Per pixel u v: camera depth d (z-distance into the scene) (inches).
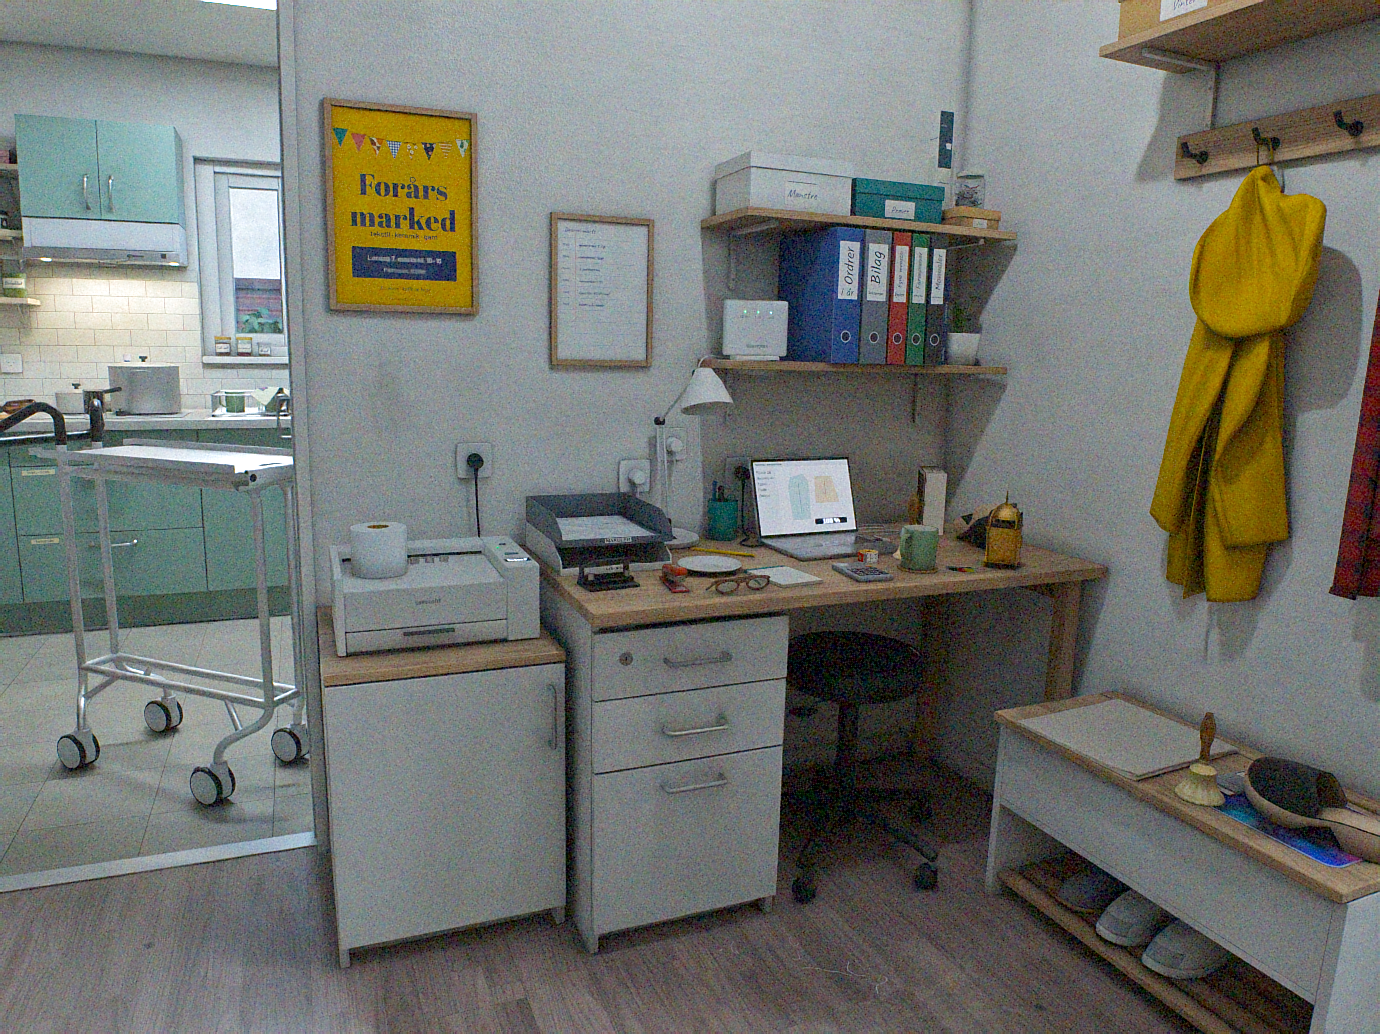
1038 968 73.39
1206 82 74.91
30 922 75.34
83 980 68.67
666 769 73.25
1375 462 60.68
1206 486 73.42
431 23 80.05
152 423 148.96
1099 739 74.28
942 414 107.97
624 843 72.93
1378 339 60.24
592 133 87.06
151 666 108.20
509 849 74.44
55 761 105.01
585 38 85.31
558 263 87.66
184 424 150.81
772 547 90.48
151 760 106.28
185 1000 67.13
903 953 75.17
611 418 92.56
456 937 75.93
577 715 74.24
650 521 85.99
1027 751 78.41
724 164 88.75
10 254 157.11
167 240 156.05
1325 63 65.81
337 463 83.32
